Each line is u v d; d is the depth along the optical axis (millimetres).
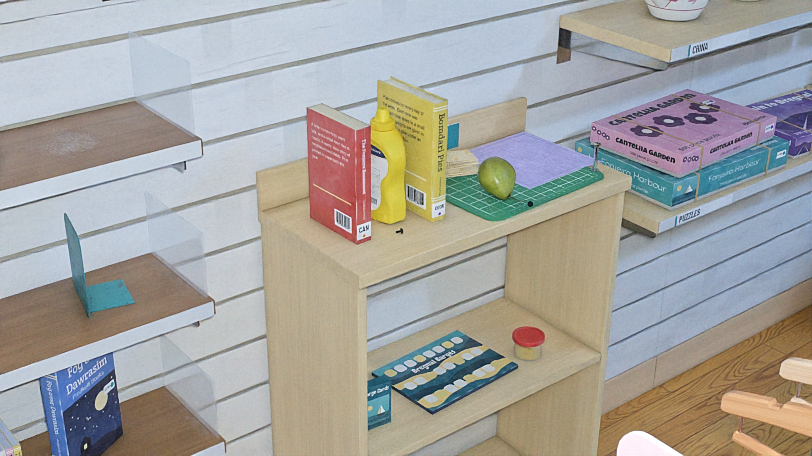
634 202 2233
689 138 2242
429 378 2118
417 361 2169
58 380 1619
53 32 1581
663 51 2029
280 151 1906
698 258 2859
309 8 1837
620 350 2787
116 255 1777
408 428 1993
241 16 1769
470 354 2193
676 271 2817
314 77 1894
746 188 2306
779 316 3235
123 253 1784
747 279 3078
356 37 1919
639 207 2212
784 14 2228
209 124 1797
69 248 1672
